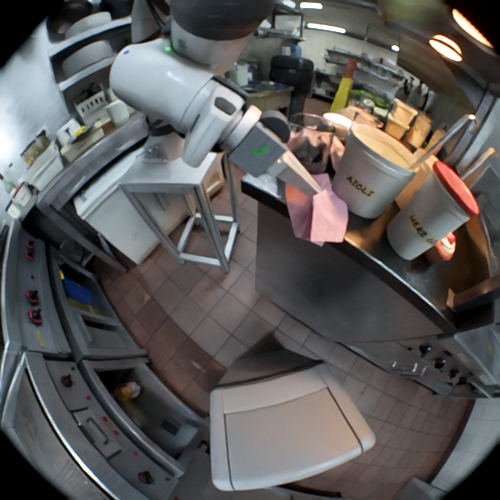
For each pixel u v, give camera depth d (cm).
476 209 10.5
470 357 15.9
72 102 39.8
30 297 27.2
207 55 10.7
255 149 18.0
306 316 77.2
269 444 20.5
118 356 62.1
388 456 41.6
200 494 19.1
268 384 36.9
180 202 119.0
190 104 12.9
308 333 101.9
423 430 44.8
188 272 120.5
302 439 20.4
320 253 35.7
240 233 136.5
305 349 97.0
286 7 56.9
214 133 12.2
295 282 55.7
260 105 132.7
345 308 46.1
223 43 9.0
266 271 65.4
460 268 24.2
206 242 132.3
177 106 13.0
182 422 60.3
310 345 98.2
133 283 114.4
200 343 97.9
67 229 58.4
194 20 5.1
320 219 24.9
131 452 19.2
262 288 88.3
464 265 22.9
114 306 104.5
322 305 55.5
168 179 50.2
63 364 27.6
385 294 29.7
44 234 70.1
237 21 5.9
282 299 80.5
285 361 57.4
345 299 42.5
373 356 67.9
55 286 50.2
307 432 21.8
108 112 52.1
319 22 191.6
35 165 30.0
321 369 38.0
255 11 5.1
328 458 14.5
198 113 13.7
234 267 123.1
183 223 140.7
